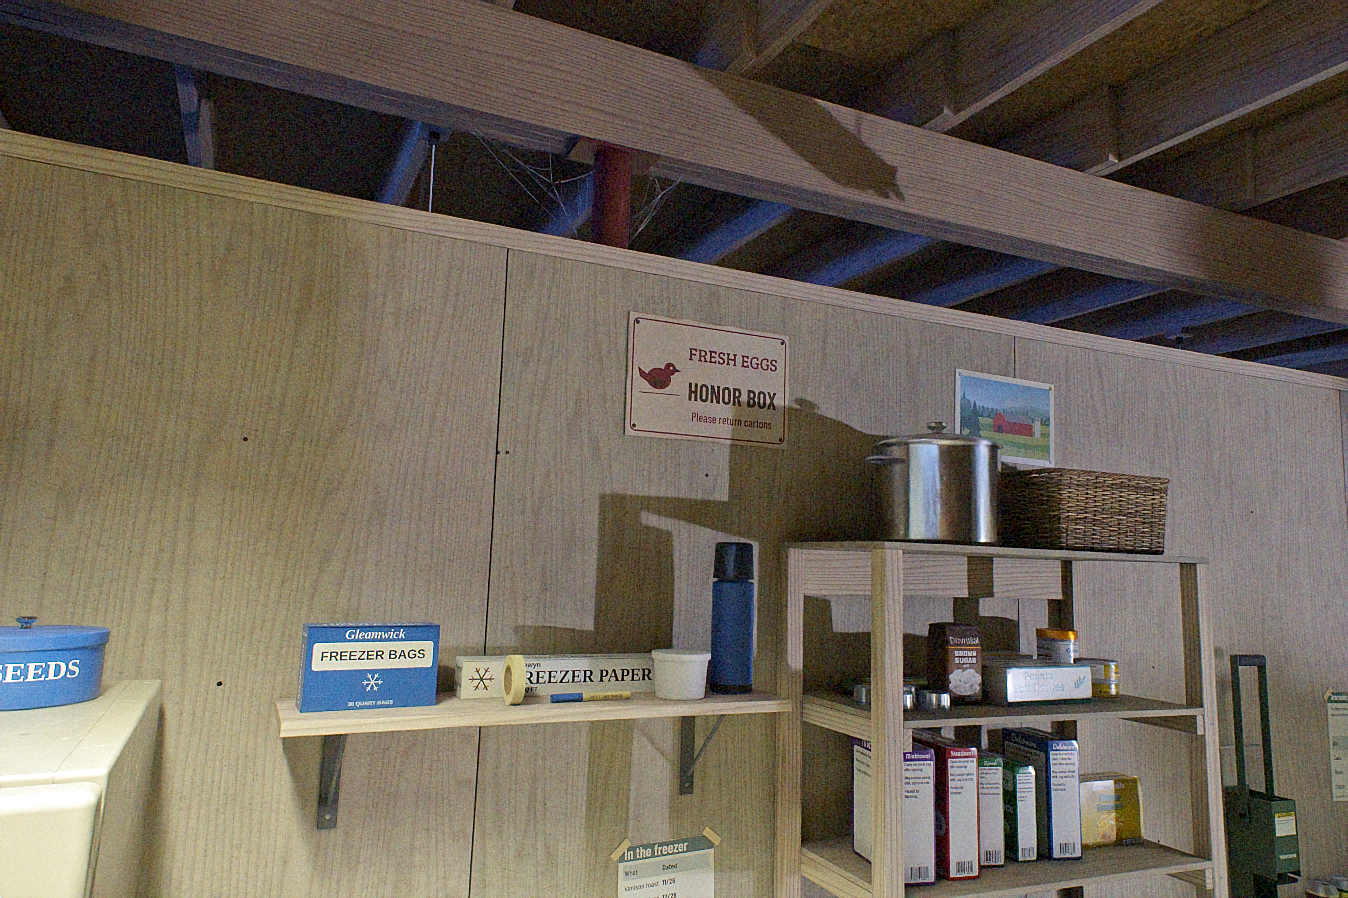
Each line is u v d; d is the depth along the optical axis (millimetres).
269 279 1482
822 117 2384
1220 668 2351
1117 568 2235
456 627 1551
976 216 2580
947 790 1604
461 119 2030
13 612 1300
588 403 1693
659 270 1783
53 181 1372
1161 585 2293
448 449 1575
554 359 1674
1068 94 2792
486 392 1614
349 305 1530
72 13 1701
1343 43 2185
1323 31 2228
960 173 2570
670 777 1689
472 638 1561
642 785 1665
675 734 1702
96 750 863
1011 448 2127
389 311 1557
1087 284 4233
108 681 1294
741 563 1630
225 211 1465
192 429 1414
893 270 4462
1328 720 2502
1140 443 2313
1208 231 3001
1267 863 2181
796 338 1905
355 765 1464
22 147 1360
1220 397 2459
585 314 1709
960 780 1614
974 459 1687
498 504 1603
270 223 1491
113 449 1368
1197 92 2505
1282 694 2439
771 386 1865
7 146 1353
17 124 3254
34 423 1332
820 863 1686
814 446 1898
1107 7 2037
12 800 718
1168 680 2268
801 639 1789
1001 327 2152
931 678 1728
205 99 2876
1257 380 2530
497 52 2020
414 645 1385
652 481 1733
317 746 1444
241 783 1396
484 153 3312
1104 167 2745
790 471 1867
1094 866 1706
